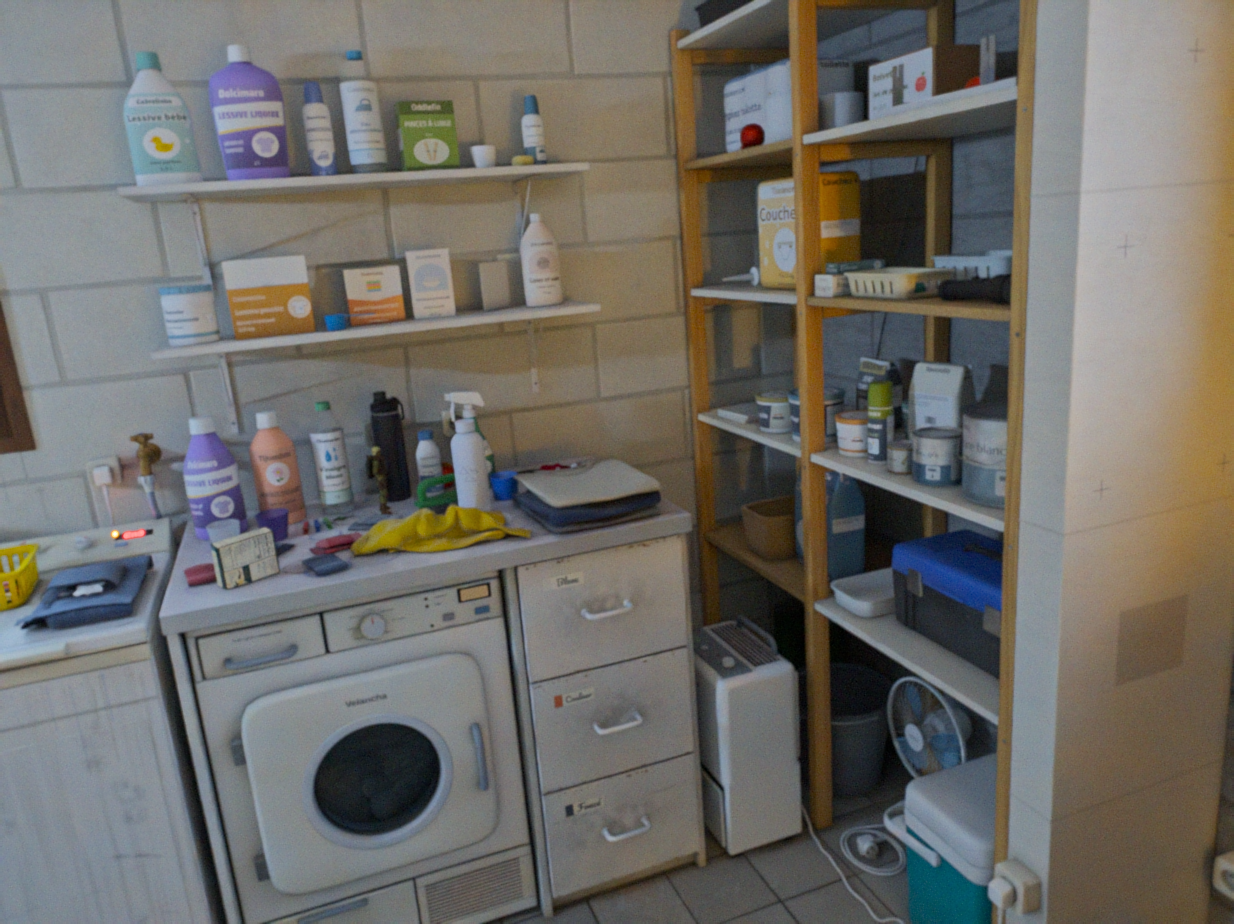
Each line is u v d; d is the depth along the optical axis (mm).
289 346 2206
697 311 2517
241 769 1773
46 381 2040
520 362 2416
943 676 1746
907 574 1921
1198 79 1283
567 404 2487
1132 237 1300
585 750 1983
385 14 2130
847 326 2495
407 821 1901
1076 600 1411
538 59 2273
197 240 2033
